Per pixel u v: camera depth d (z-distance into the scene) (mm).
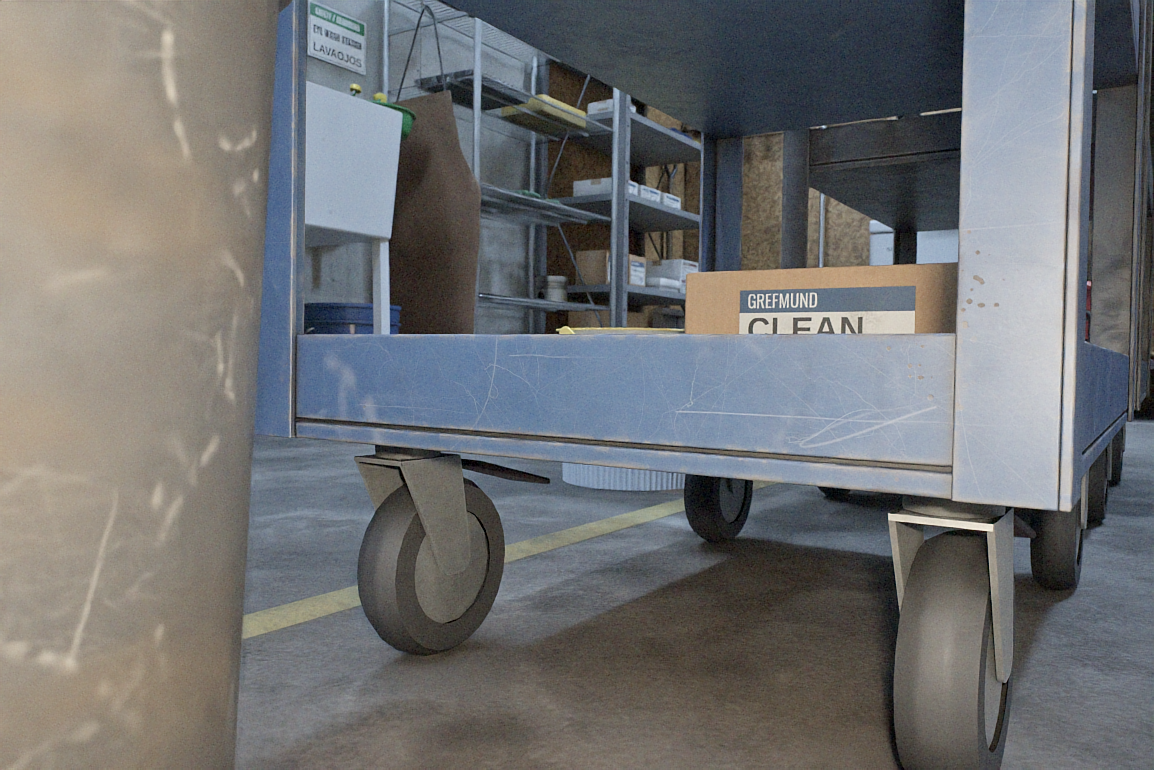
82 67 128
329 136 2211
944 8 681
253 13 177
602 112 3741
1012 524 418
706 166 1078
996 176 320
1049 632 687
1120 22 703
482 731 488
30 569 125
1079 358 319
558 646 634
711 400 386
